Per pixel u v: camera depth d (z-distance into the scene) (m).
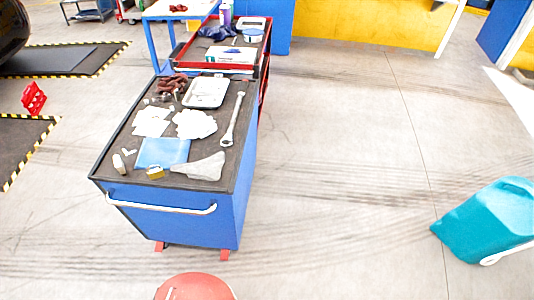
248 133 1.282
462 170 2.203
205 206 1.119
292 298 1.552
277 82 2.923
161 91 1.372
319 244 1.788
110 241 1.758
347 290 1.582
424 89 2.948
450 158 2.289
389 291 1.569
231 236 1.396
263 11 2.805
